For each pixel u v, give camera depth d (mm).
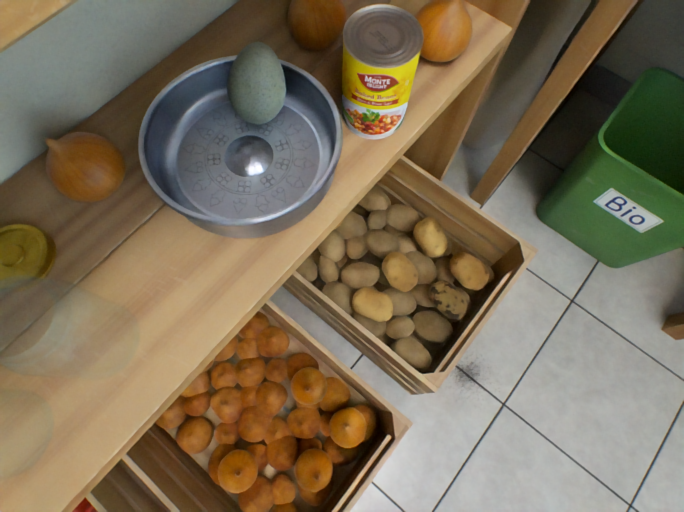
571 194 848
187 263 394
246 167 412
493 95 878
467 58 486
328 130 429
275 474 787
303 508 768
